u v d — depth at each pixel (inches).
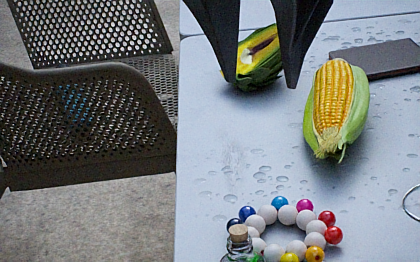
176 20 137.32
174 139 65.11
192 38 53.67
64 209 93.83
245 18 55.64
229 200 37.88
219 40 28.56
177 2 144.08
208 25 28.12
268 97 45.93
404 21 52.80
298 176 39.05
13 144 69.09
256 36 47.64
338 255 33.92
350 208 36.55
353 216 36.04
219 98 46.37
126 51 81.25
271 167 39.92
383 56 47.87
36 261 86.30
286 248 33.59
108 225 90.43
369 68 46.76
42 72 59.88
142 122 63.86
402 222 35.37
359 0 56.40
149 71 78.41
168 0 145.28
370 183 38.03
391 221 35.50
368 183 38.04
